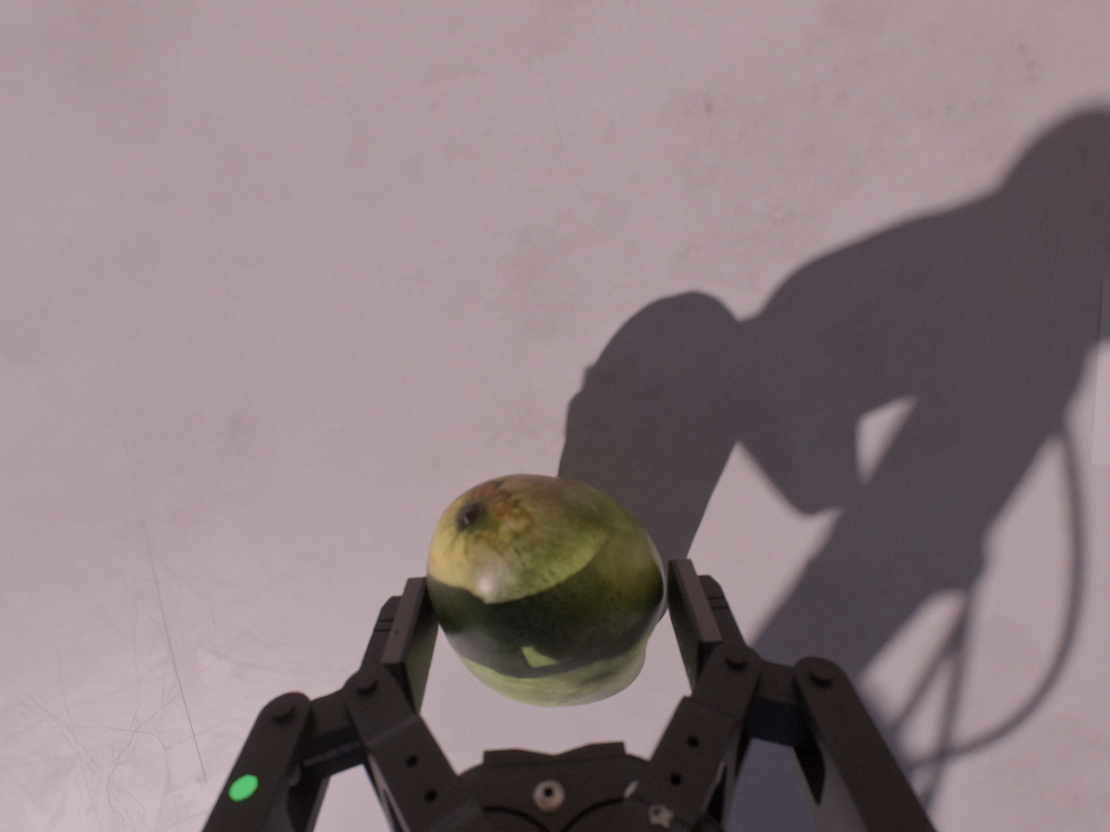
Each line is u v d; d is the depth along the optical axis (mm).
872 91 265
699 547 274
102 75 252
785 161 265
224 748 270
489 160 260
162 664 267
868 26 264
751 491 273
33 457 260
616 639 169
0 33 250
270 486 264
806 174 266
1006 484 278
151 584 265
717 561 274
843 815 115
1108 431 278
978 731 284
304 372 262
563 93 260
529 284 264
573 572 152
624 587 163
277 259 259
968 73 266
